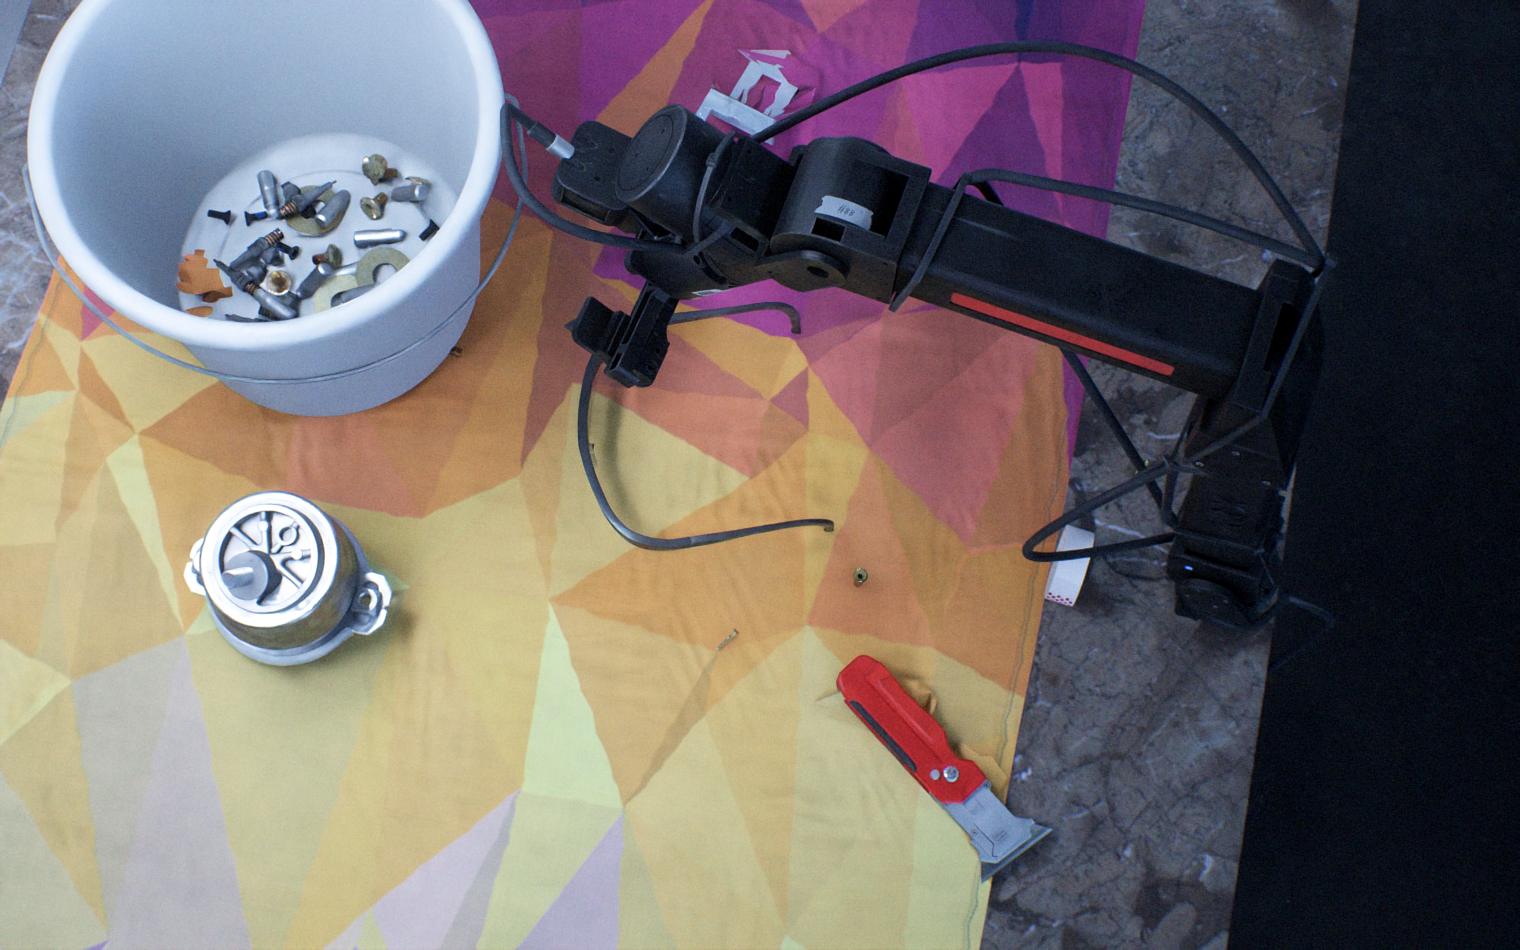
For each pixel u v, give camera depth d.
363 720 1.527
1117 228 1.639
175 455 1.594
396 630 1.548
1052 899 1.479
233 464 1.591
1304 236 1.152
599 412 1.598
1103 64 1.683
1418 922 2.316
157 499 1.582
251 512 1.439
